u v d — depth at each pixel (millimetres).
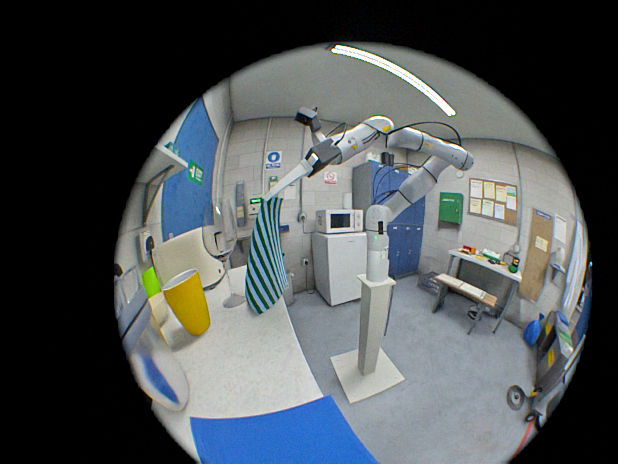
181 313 124
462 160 290
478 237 1596
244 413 83
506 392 504
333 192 1831
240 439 51
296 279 2037
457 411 578
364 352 858
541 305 783
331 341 1312
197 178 453
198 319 157
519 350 815
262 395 112
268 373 141
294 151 1319
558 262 435
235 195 1193
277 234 303
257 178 1254
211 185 737
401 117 1085
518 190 786
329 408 109
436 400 715
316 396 124
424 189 432
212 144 453
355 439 80
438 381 859
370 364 926
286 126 1069
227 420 64
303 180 1562
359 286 1877
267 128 960
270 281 269
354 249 1639
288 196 1554
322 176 1658
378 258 618
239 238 1340
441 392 764
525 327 964
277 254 304
